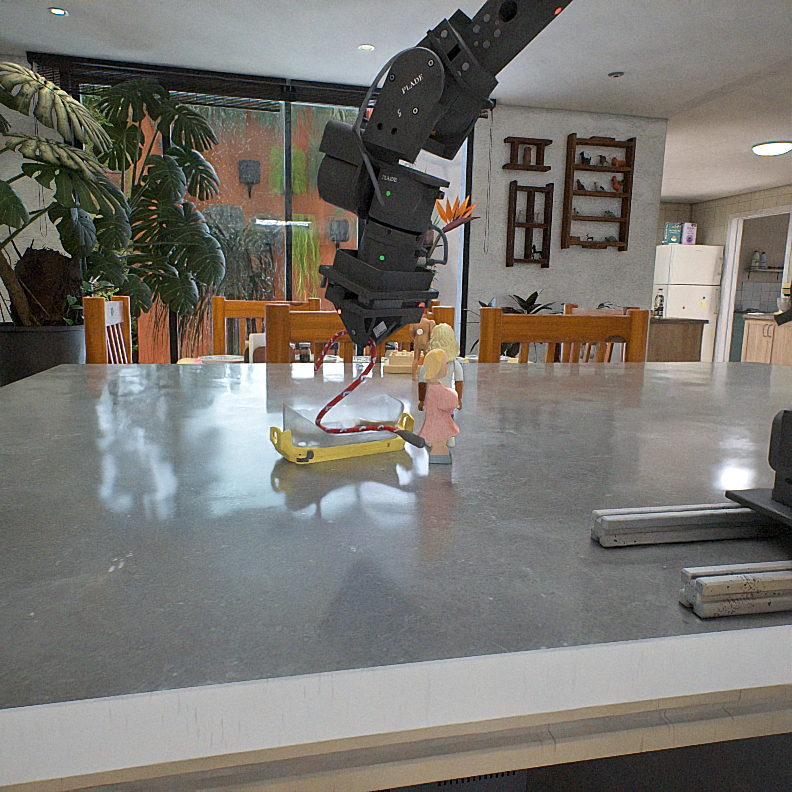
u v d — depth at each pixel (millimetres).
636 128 4680
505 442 743
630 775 1143
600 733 339
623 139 4670
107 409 893
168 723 276
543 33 3225
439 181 565
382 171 574
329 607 346
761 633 337
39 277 3260
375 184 566
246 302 2890
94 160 3079
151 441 712
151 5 3014
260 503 513
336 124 593
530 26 515
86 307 1883
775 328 6849
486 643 314
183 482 564
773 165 6291
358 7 2974
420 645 311
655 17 3028
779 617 348
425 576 387
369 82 4017
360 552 420
